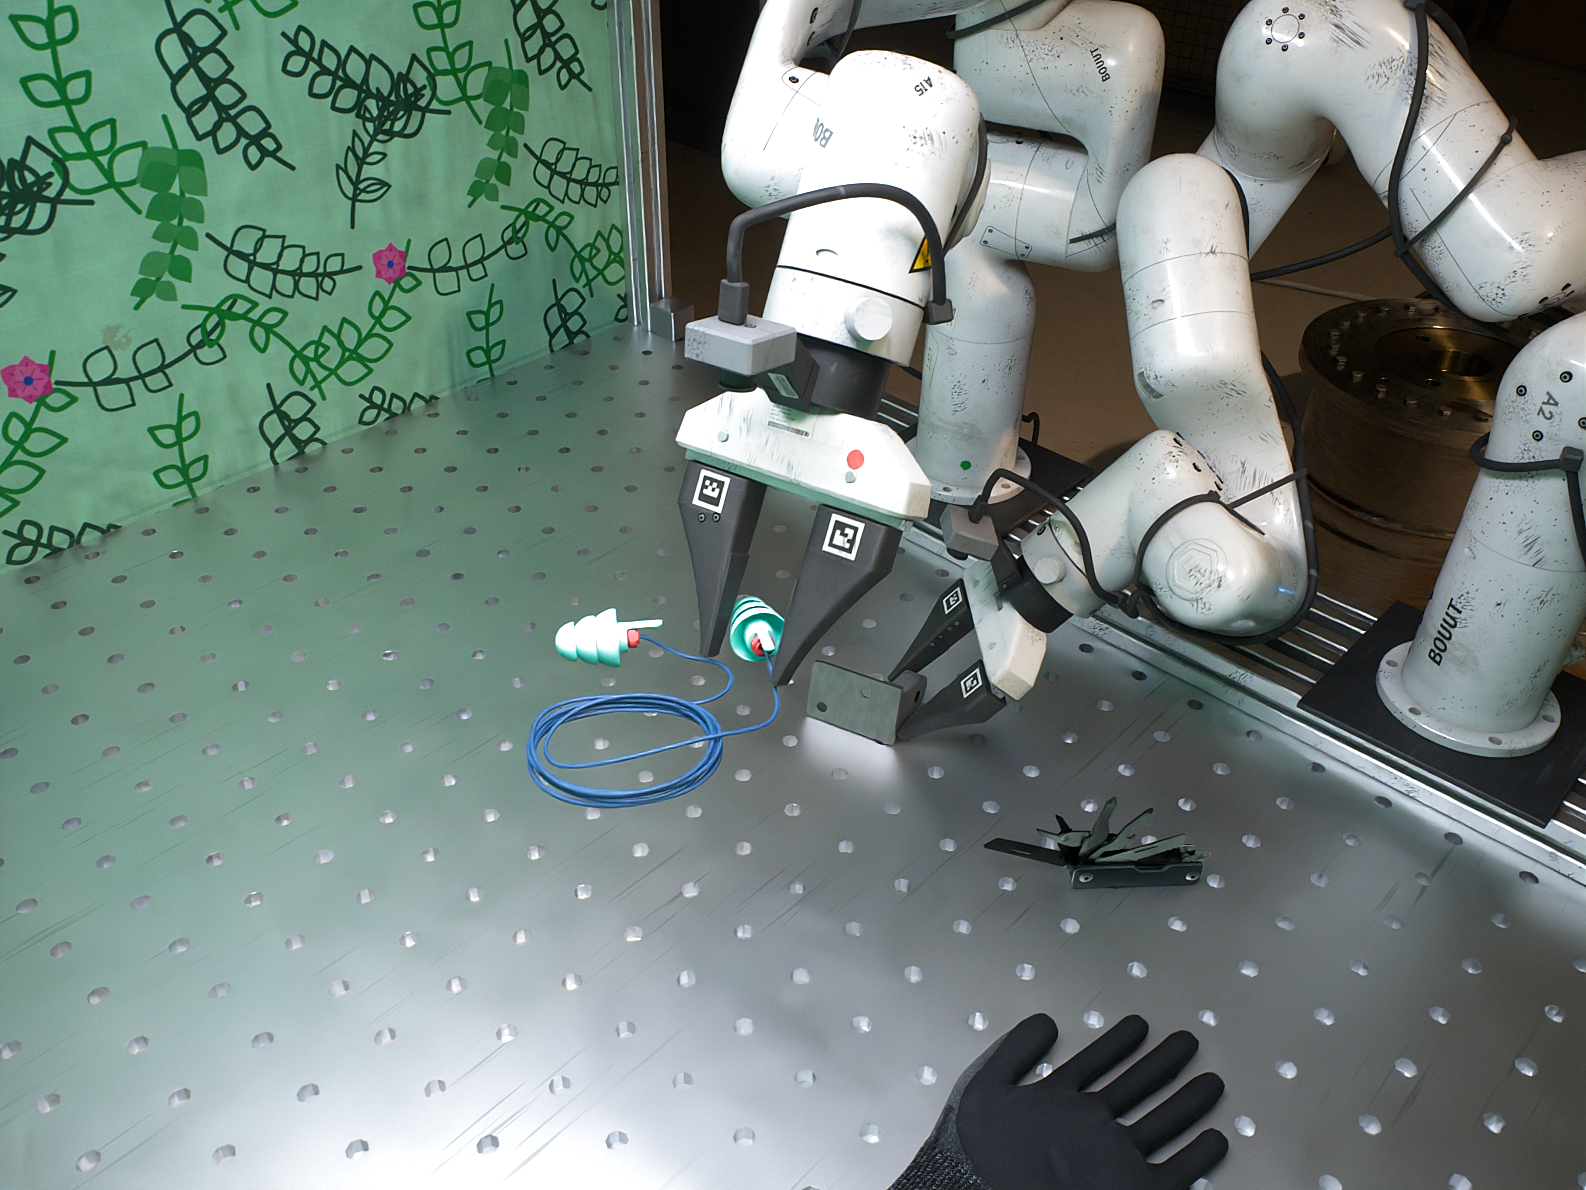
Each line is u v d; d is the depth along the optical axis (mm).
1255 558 851
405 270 1345
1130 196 922
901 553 1243
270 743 1015
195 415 1245
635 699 648
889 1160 757
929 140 598
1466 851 952
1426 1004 849
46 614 1135
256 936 872
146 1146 757
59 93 1049
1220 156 1005
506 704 1055
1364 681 1027
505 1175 746
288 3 1148
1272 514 948
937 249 603
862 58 601
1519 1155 770
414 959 860
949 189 615
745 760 1010
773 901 902
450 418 1412
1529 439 846
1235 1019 836
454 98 1303
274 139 1188
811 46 745
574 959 862
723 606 676
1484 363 2291
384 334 1359
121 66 1073
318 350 1311
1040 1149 739
